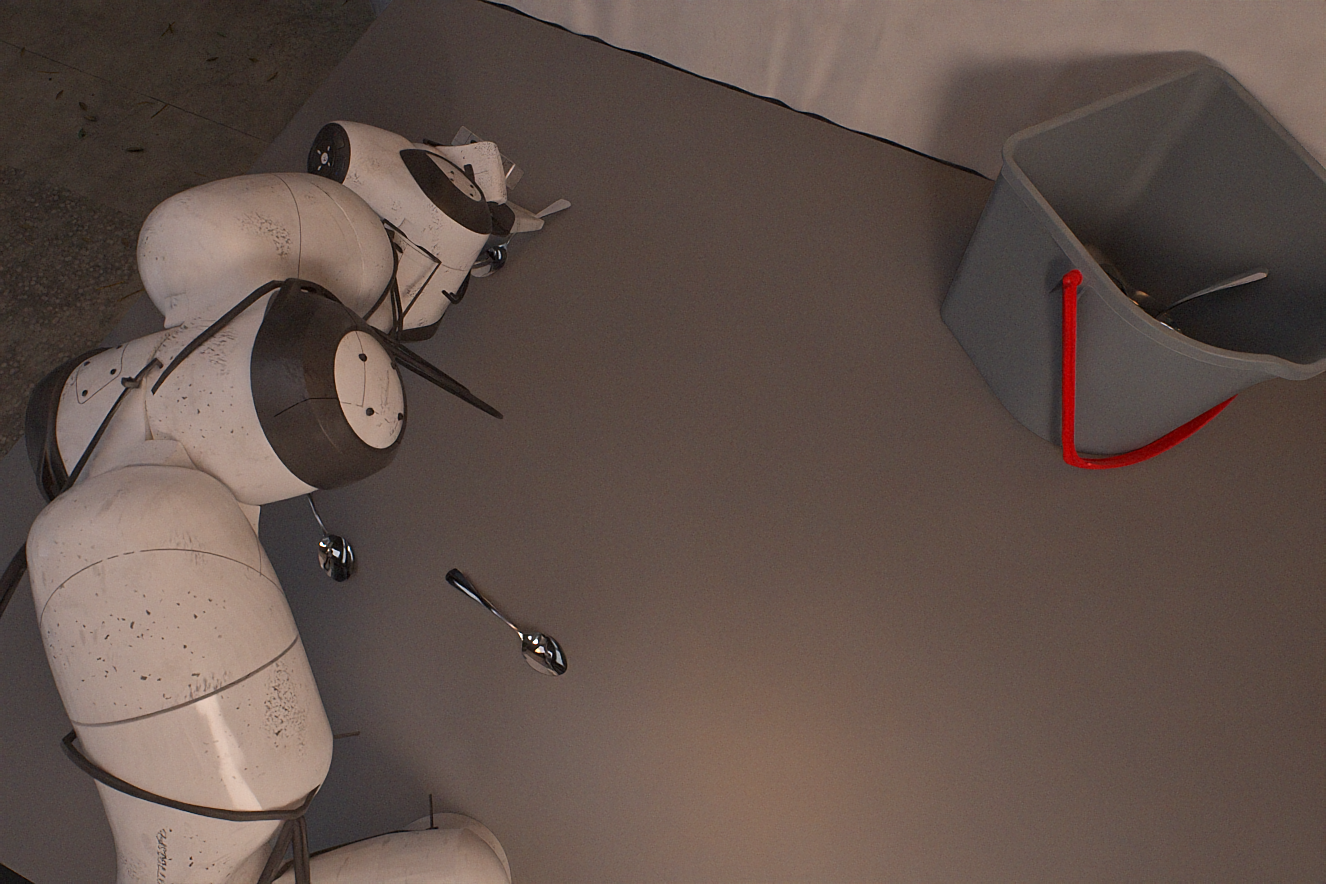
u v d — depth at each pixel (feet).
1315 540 3.010
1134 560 2.970
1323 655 2.846
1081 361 2.690
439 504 3.015
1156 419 2.778
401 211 2.403
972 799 2.648
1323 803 2.659
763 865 2.564
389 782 2.643
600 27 3.895
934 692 2.777
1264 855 2.596
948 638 2.850
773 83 3.746
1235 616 2.895
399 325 2.425
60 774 2.638
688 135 3.726
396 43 3.925
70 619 1.151
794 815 2.622
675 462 3.094
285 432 1.313
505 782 2.648
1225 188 2.869
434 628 2.838
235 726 1.242
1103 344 2.564
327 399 1.319
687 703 2.752
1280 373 2.320
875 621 2.869
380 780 2.645
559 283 3.402
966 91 3.343
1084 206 3.200
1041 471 3.102
